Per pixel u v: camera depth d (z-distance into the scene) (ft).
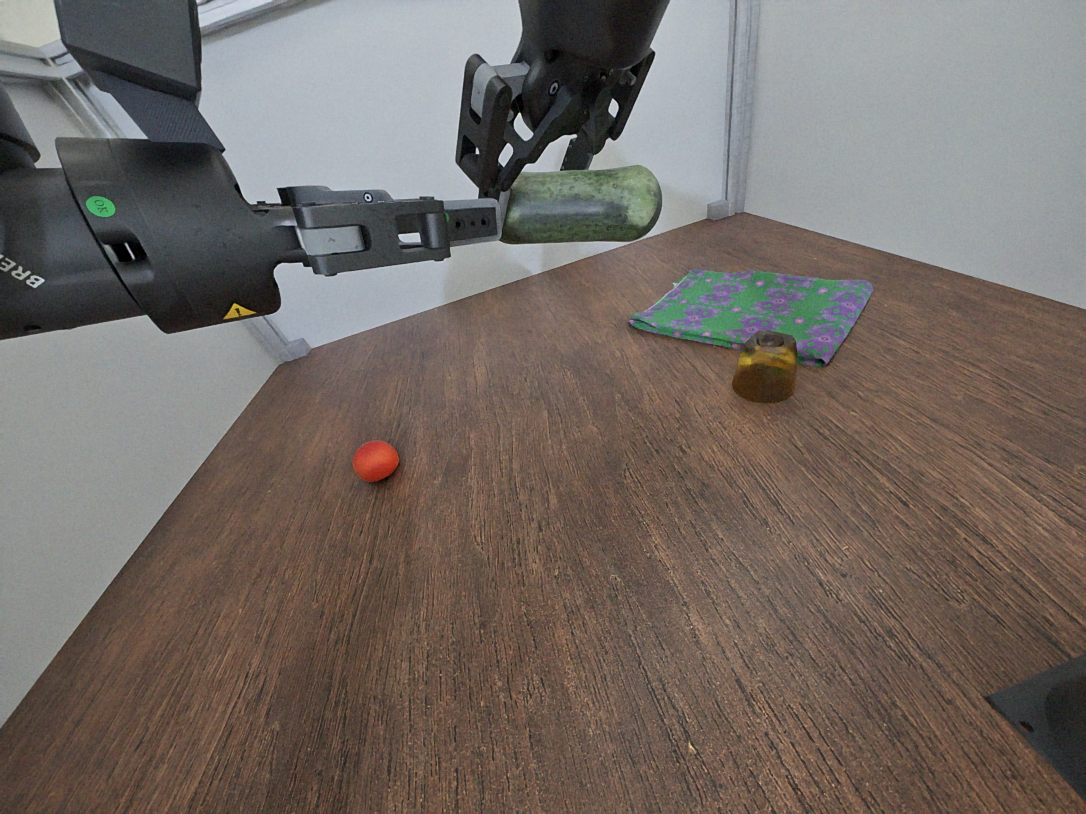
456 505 1.409
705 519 1.115
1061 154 1.286
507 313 2.666
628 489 1.267
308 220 0.438
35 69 1.779
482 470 1.516
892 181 1.861
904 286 1.731
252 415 2.463
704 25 2.369
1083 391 1.110
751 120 2.634
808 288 1.852
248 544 1.534
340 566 1.328
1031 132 1.339
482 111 0.612
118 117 2.120
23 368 1.507
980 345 1.348
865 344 1.505
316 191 0.544
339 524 1.489
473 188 2.682
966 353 1.337
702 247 2.681
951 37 1.467
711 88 2.582
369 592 1.217
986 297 1.533
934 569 0.872
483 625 1.044
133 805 0.916
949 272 1.725
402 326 3.008
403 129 2.406
